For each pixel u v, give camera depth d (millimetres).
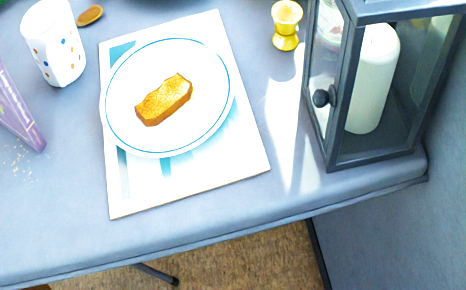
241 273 1227
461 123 431
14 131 562
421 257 574
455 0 340
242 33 648
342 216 930
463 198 448
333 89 423
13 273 469
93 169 534
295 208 498
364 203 780
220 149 530
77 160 543
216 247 1277
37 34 602
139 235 481
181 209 495
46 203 512
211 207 494
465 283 464
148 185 510
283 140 536
